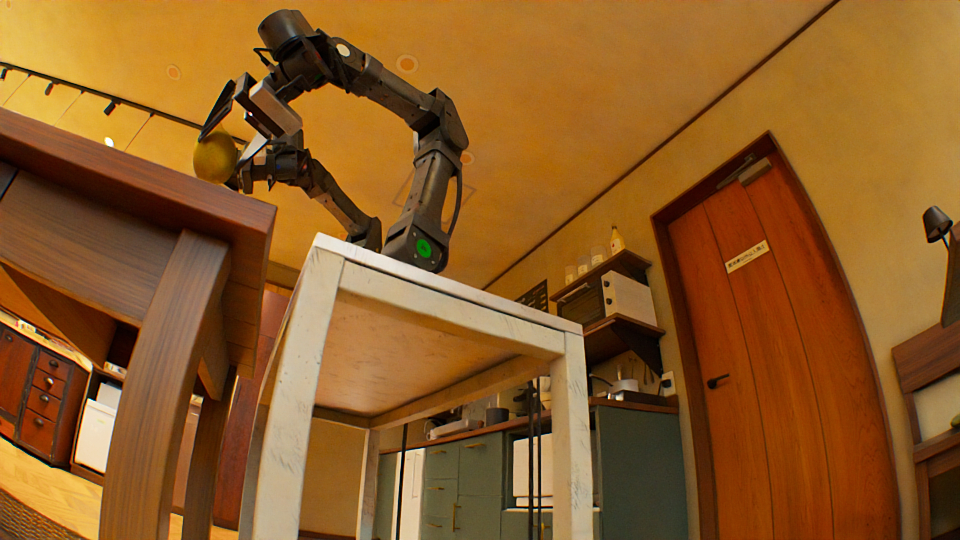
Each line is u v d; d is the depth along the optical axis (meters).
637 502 1.336
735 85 1.892
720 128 1.960
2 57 1.099
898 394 0.847
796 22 1.471
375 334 0.480
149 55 1.660
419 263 0.530
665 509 1.393
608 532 1.204
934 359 0.730
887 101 1.044
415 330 0.464
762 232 1.712
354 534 2.895
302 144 0.828
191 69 1.822
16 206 0.202
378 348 0.521
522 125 2.320
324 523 2.812
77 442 1.653
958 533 0.392
